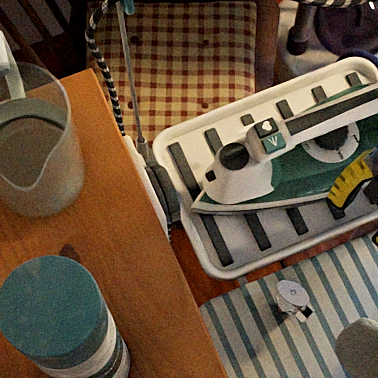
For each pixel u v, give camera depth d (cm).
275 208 106.4
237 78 150.9
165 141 110.0
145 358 68.2
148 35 152.9
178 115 148.1
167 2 161.3
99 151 73.8
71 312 48.1
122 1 70.6
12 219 72.0
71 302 48.3
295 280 102.9
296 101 112.0
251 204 104.6
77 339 47.6
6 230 71.7
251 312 101.7
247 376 99.4
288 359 99.9
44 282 48.7
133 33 153.6
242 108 111.3
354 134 102.1
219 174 96.6
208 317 101.7
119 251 71.0
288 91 112.2
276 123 95.0
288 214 106.9
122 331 68.9
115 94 85.2
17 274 48.8
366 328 83.9
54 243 71.3
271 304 102.0
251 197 101.3
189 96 149.6
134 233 71.5
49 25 187.5
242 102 110.8
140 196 72.5
